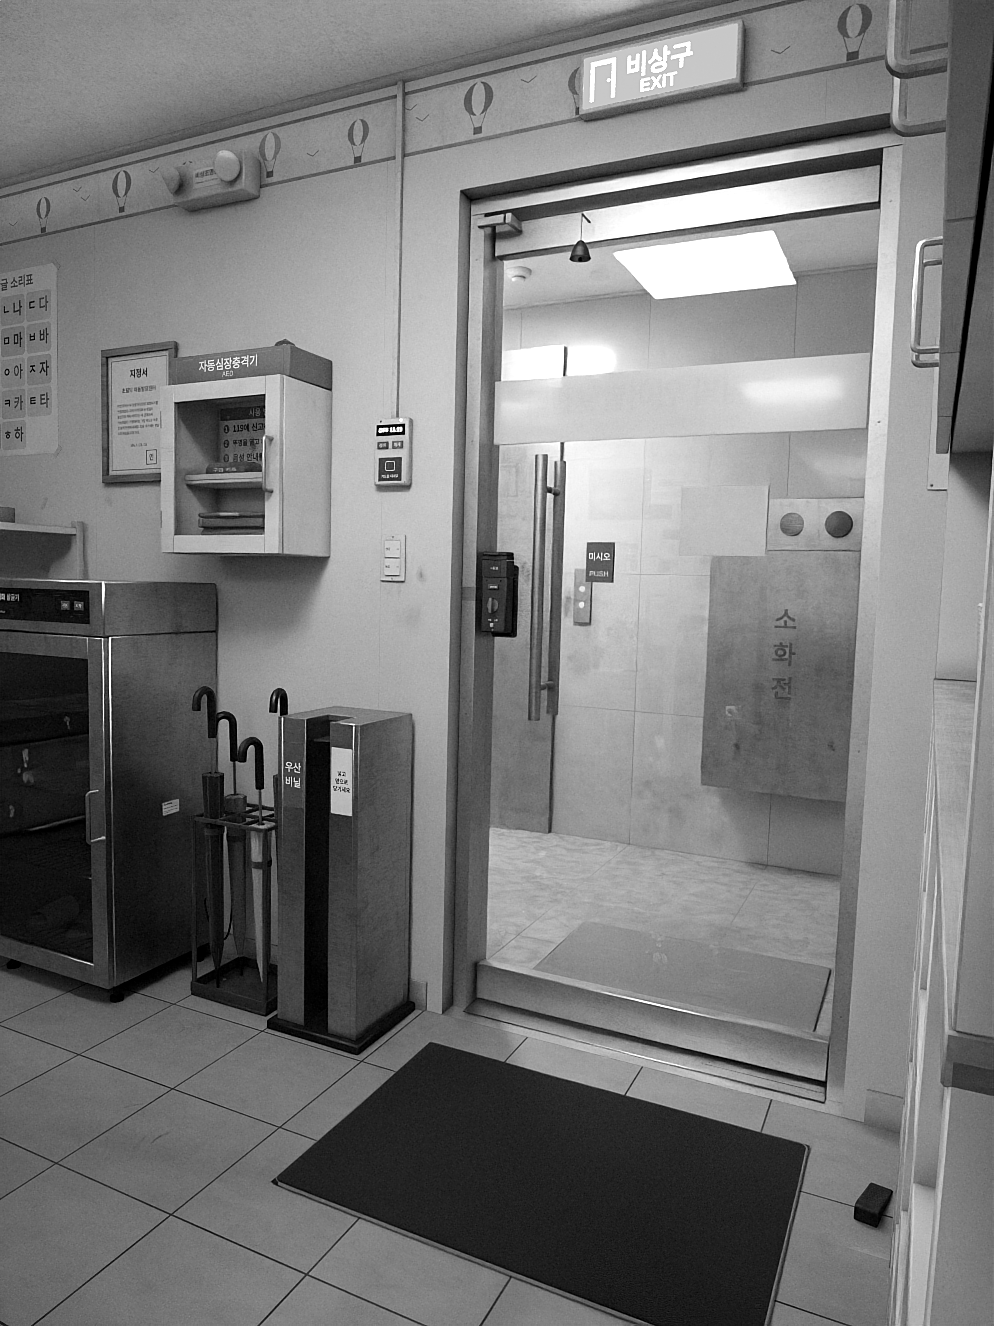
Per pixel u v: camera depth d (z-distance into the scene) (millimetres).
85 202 2739
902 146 1822
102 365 2723
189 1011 2350
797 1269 1499
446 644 2295
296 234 2409
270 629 2538
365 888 2174
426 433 2278
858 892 1903
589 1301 1411
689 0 1897
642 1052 2202
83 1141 1790
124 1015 2317
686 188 2060
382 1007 2278
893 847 1867
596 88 1992
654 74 1935
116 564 2783
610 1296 1422
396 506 2331
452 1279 1461
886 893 1879
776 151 1927
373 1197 1642
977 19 343
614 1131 1863
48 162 2736
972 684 1343
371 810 2177
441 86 2194
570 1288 1437
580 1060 2161
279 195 2425
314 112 2359
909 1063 1167
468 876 2383
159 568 2706
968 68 376
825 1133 1886
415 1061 2120
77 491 2837
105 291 2727
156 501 2693
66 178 2769
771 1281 1462
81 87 2306
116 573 2786
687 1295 1428
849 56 1798
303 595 2480
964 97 399
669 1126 1885
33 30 2061
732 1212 1624
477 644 2345
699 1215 1615
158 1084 2004
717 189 2060
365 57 2151
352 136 2313
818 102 1830
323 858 2285
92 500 2810
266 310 2469
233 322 2521
